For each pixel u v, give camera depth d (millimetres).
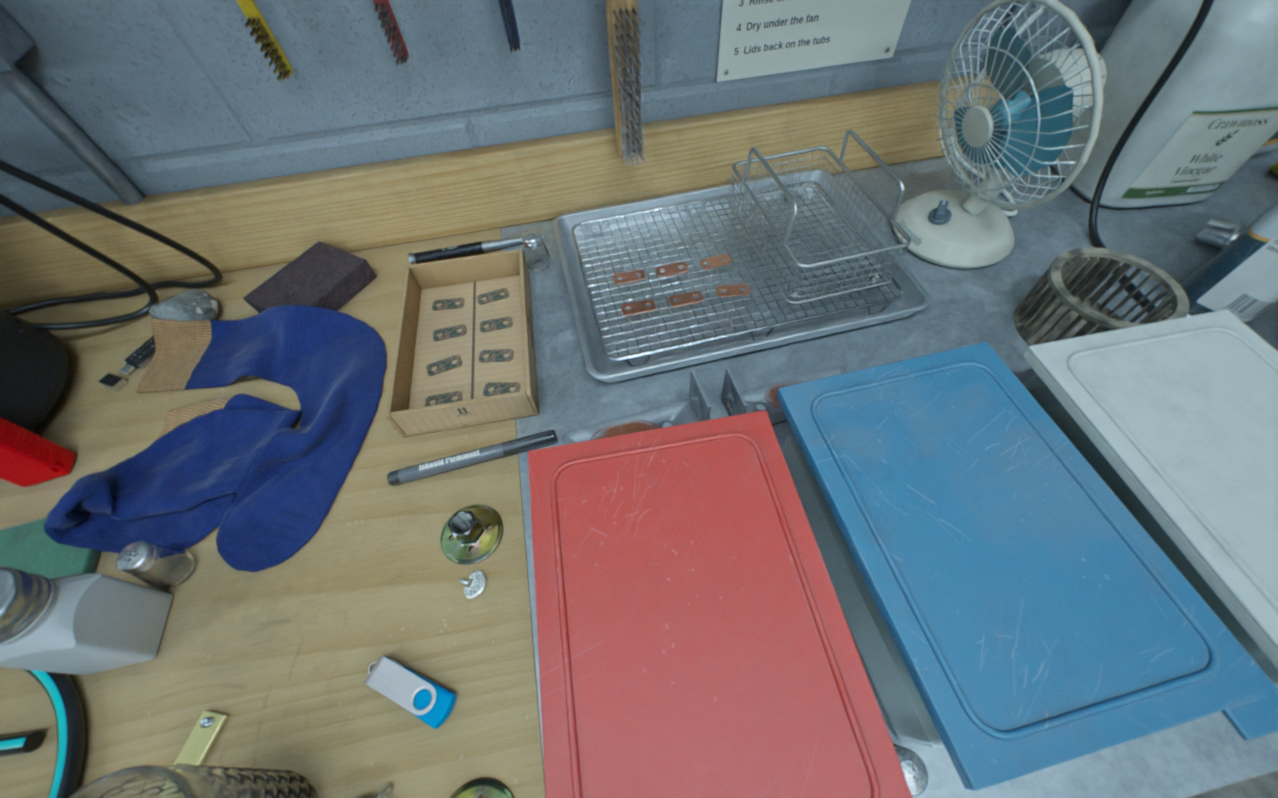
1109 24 568
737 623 247
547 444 416
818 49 517
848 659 237
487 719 312
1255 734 215
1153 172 526
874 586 256
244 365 465
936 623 244
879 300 498
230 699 323
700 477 293
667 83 519
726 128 548
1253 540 261
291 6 408
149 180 490
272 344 482
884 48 530
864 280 515
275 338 486
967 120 449
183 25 406
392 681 315
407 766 300
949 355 337
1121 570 255
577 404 444
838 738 220
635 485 291
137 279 495
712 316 494
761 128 557
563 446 308
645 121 545
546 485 293
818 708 226
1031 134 428
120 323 523
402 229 564
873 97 556
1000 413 310
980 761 213
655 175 576
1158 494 277
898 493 283
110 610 315
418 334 493
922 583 255
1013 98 421
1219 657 232
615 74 450
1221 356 328
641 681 235
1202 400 310
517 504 393
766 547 268
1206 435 296
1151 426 301
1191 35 418
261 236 537
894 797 208
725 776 214
